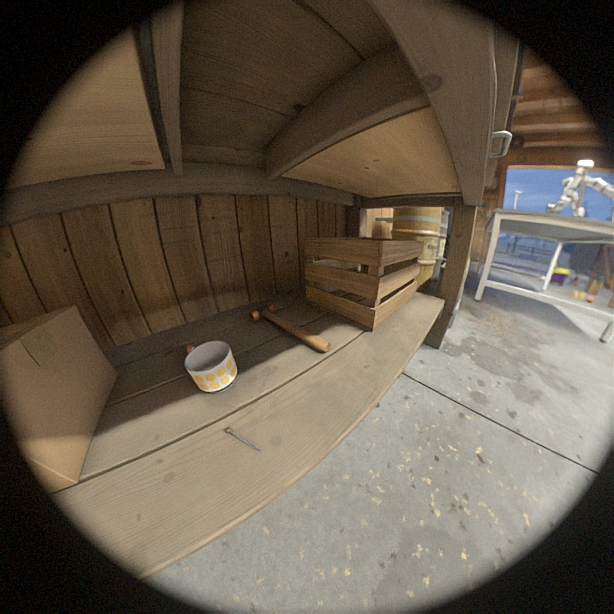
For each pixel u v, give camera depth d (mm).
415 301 617
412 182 400
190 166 344
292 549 154
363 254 383
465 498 187
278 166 328
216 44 76
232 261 606
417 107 125
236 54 95
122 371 261
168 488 105
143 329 434
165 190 326
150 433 161
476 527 129
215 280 582
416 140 192
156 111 106
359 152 261
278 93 174
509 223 1163
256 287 712
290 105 205
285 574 114
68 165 92
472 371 537
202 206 467
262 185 508
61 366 115
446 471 255
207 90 139
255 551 144
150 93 80
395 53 87
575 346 470
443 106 91
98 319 323
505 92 92
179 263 474
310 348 383
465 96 71
